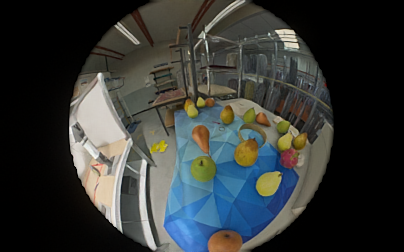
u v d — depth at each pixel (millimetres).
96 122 302
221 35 1348
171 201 150
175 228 63
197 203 130
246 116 350
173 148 1318
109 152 397
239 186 154
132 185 462
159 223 300
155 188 709
